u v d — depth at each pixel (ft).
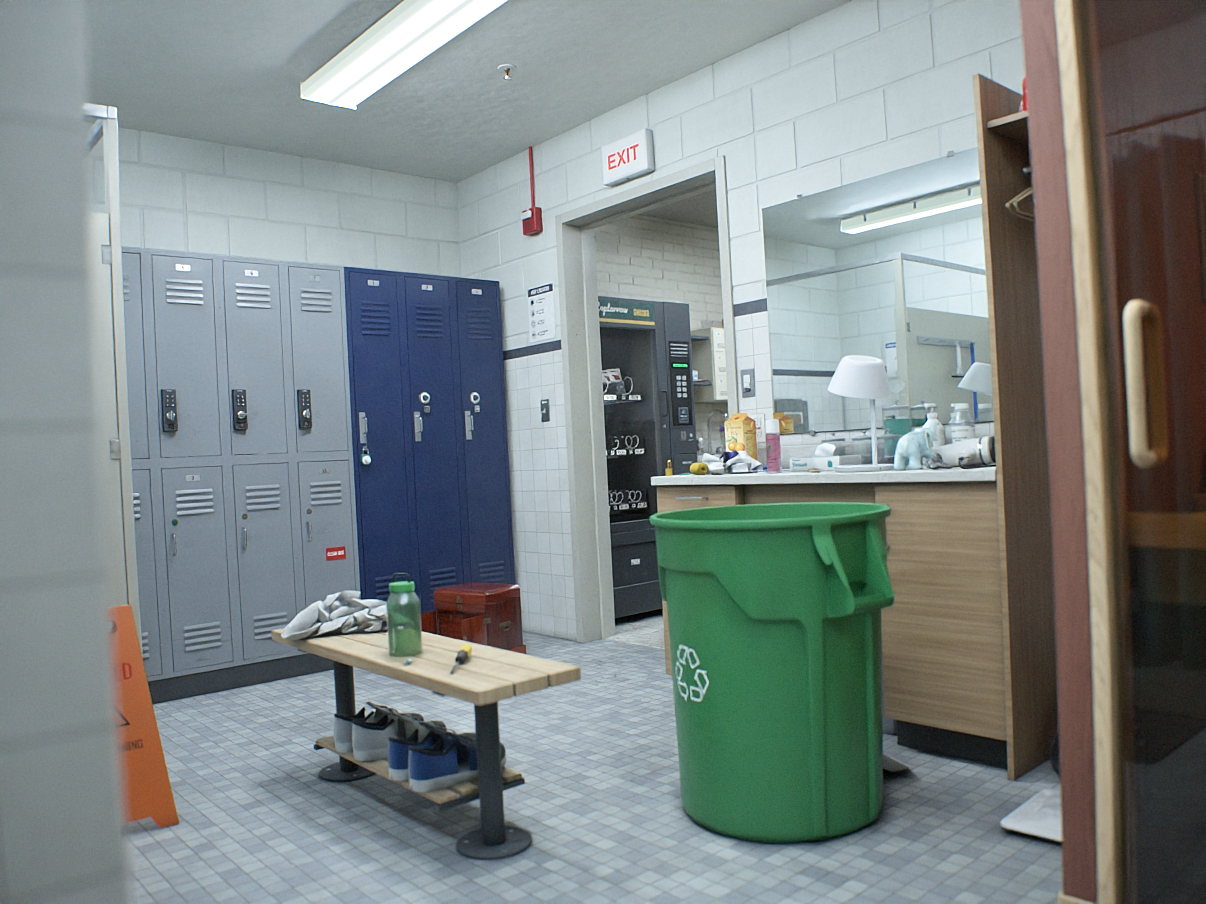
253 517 13.700
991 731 8.482
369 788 9.014
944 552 8.780
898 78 10.803
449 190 17.859
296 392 14.195
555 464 16.015
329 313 14.585
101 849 2.185
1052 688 8.822
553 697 12.156
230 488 13.490
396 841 7.698
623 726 10.697
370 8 10.809
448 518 15.897
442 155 16.314
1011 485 8.354
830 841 7.258
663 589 8.169
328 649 8.649
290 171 15.771
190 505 13.097
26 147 2.126
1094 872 5.413
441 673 7.353
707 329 21.532
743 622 7.240
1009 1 9.750
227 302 13.536
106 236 9.237
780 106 12.115
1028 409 8.632
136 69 11.988
